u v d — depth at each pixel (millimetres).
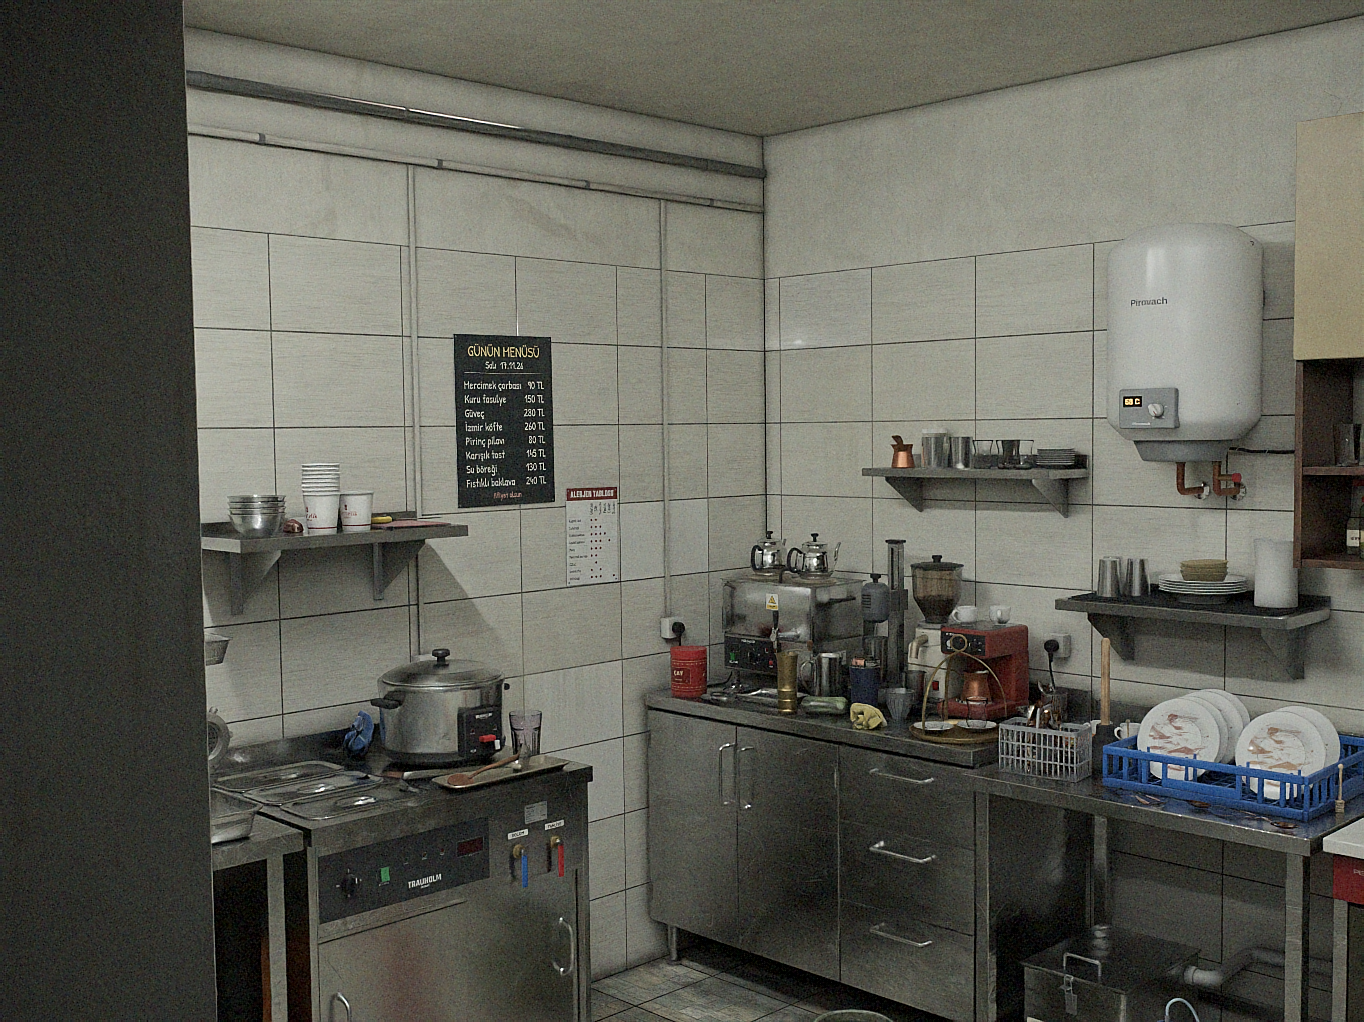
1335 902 3130
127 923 467
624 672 4662
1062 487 4230
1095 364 4171
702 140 4824
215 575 3669
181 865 479
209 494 3650
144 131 462
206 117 3609
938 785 3896
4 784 439
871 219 4713
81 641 454
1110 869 4154
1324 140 3360
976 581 4500
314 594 3868
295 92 3727
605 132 4525
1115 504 4148
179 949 480
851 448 4822
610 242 4556
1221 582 3724
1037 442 4319
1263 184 3798
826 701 4289
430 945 3386
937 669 3942
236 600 3706
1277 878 3869
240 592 3691
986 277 4415
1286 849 3135
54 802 450
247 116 3685
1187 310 3569
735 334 4968
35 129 439
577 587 4511
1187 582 3753
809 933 4254
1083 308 4188
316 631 3876
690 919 4612
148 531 468
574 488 4484
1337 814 3291
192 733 481
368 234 3944
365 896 3252
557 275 4411
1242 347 3588
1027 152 4291
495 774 3602
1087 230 4166
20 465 439
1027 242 4307
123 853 466
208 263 3626
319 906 3171
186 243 473
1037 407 4313
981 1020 3755
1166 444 3677
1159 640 4074
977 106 4406
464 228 4165
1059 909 4137
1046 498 4176
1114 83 4082
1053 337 4262
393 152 3990
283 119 3756
